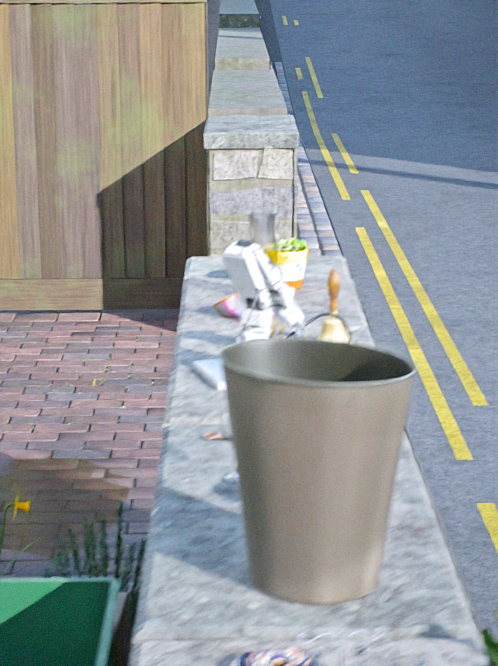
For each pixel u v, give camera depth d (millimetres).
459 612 1941
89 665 2307
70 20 7369
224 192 6972
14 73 7435
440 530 2236
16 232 7609
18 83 7444
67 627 2293
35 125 7497
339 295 3696
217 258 4138
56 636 2296
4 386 6434
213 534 2206
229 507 2312
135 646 1871
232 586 2027
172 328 7381
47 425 5901
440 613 1940
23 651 2300
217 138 6909
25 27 7376
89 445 5664
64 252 7646
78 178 7548
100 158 7539
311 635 1899
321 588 1959
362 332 3350
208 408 2806
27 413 6052
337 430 1887
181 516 2277
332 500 1918
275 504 1944
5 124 7486
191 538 2192
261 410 1920
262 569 1989
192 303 3624
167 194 7582
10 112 7469
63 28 7382
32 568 4555
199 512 2292
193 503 2330
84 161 7538
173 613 1948
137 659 1830
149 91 7459
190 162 7544
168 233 7629
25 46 7398
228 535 2202
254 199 6978
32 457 5538
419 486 2398
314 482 1913
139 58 7413
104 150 7527
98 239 7623
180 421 2746
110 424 5909
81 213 7602
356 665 1804
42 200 7582
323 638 1897
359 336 3316
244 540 2182
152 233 7624
